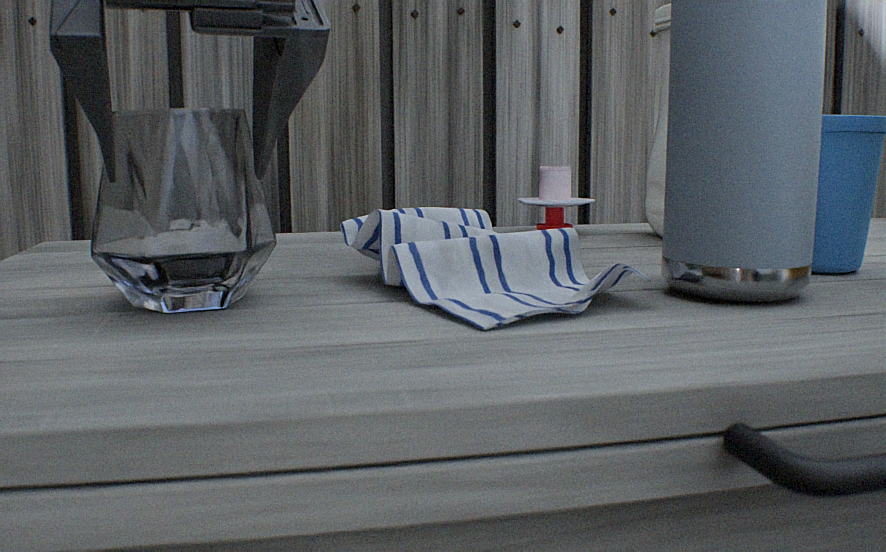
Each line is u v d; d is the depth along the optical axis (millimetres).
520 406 264
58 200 800
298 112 831
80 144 796
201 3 324
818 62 386
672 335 345
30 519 238
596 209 911
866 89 951
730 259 397
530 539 296
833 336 339
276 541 278
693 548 311
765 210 389
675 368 295
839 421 293
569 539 300
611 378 284
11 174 786
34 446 236
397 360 311
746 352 316
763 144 384
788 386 283
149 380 286
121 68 790
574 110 885
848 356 307
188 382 283
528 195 892
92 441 239
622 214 919
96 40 320
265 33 342
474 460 265
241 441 248
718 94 388
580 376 287
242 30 338
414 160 861
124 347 332
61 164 794
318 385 279
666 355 313
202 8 327
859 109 954
